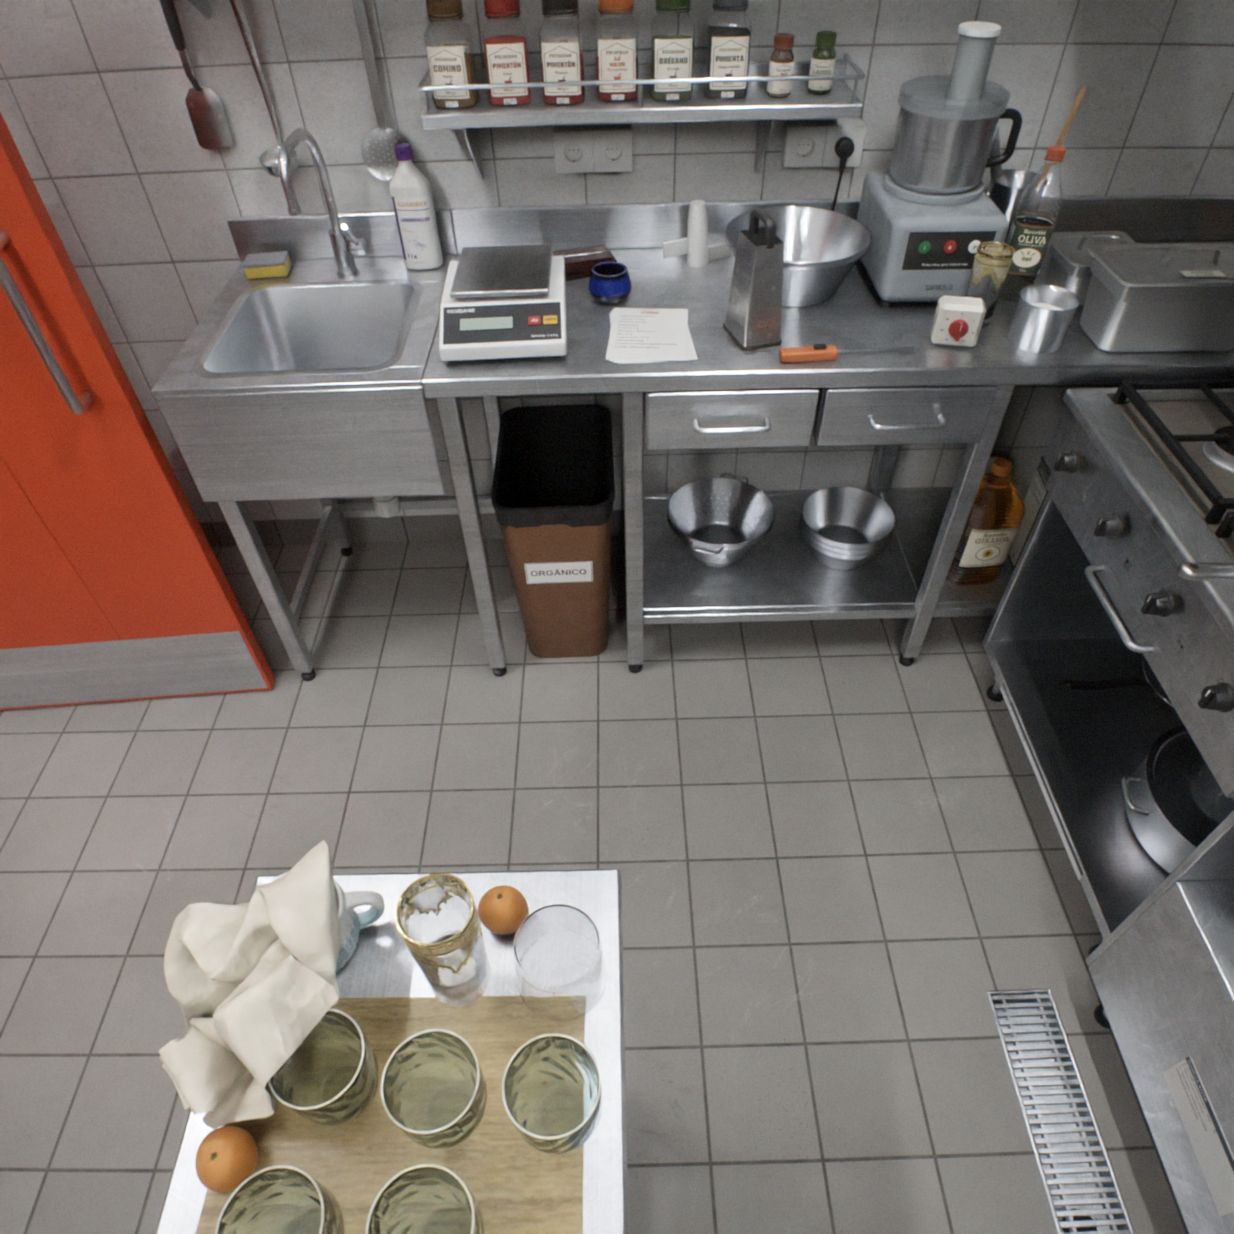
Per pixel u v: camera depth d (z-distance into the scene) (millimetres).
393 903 885
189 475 2437
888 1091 1543
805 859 1871
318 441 1665
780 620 2136
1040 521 1786
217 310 1796
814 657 2278
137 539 1820
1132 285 1470
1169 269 1515
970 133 1548
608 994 816
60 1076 1581
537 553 1983
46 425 1599
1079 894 1798
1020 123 1610
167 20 1587
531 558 1995
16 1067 1593
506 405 2289
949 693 2184
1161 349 1589
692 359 1600
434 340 1677
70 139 1774
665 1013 1649
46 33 1628
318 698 2212
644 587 2188
